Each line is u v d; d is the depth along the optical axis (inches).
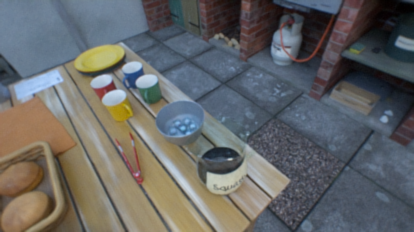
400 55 50.80
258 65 83.21
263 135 61.32
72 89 34.13
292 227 44.12
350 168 52.56
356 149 56.31
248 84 77.91
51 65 94.66
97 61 37.74
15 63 85.99
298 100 70.59
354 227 43.45
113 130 27.42
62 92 33.72
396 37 49.98
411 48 48.40
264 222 45.17
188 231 18.60
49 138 26.70
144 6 104.01
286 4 60.97
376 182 49.77
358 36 59.37
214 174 16.86
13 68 95.62
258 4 73.11
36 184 21.78
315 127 62.25
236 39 89.40
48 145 23.34
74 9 89.24
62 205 18.65
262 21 79.85
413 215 44.42
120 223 19.40
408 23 52.57
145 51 99.44
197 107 25.99
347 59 65.33
